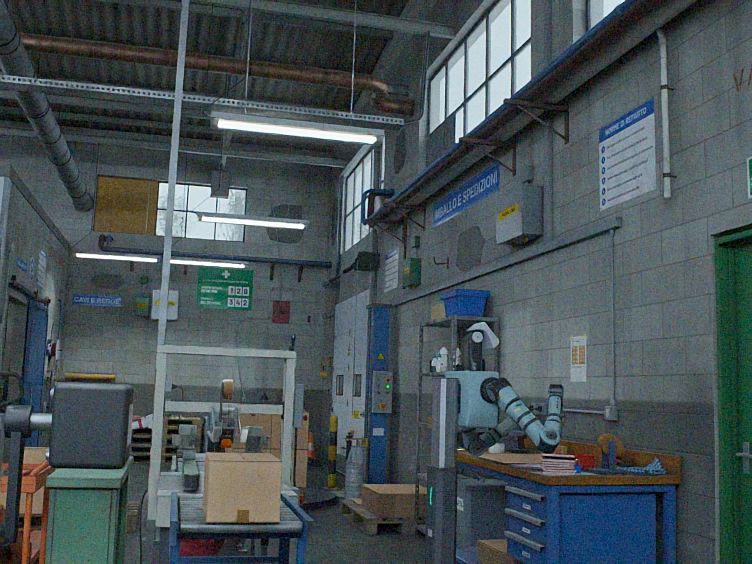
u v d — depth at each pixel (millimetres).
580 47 4617
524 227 5792
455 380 3831
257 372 13817
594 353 5003
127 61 8133
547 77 5192
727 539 3711
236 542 6442
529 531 4084
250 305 13927
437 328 8073
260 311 13960
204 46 11156
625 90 4829
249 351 5013
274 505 3366
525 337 6018
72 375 12873
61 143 9890
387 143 10598
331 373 12981
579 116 5391
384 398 9177
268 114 7553
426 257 8589
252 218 9005
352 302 11811
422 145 9162
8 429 934
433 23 8035
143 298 13368
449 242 7879
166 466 12163
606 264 4930
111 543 843
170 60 8170
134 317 13421
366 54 11327
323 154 14596
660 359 4308
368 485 7666
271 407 5013
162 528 4135
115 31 10784
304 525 3430
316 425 13956
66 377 12853
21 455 947
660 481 4000
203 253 13544
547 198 5706
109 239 13078
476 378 3783
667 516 4012
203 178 13998
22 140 13316
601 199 5033
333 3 10103
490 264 6687
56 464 909
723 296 3868
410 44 9776
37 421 949
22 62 7324
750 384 3726
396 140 10135
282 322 14025
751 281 3766
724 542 3705
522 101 5477
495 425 3820
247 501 3341
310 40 11031
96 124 13627
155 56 8126
